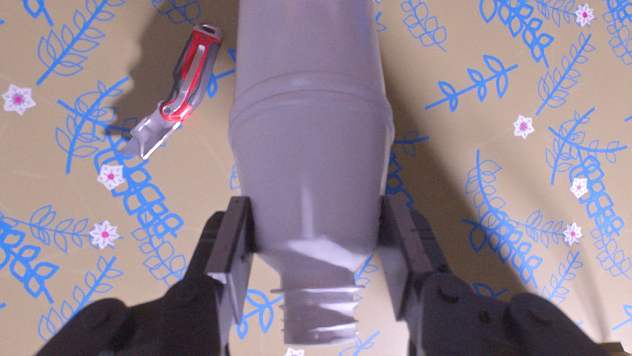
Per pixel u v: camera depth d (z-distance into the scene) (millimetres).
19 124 328
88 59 335
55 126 333
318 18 116
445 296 75
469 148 403
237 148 117
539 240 423
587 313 438
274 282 373
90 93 337
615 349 447
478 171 406
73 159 337
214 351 65
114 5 337
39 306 337
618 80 432
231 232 96
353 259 107
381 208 115
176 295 76
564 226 428
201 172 356
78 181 338
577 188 429
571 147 425
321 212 99
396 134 388
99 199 342
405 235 95
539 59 413
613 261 441
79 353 64
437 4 390
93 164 340
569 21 418
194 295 74
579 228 431
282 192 102
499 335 73
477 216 408
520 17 407
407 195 393
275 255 105
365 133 108
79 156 338
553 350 65
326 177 101
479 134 405
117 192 344
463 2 395
